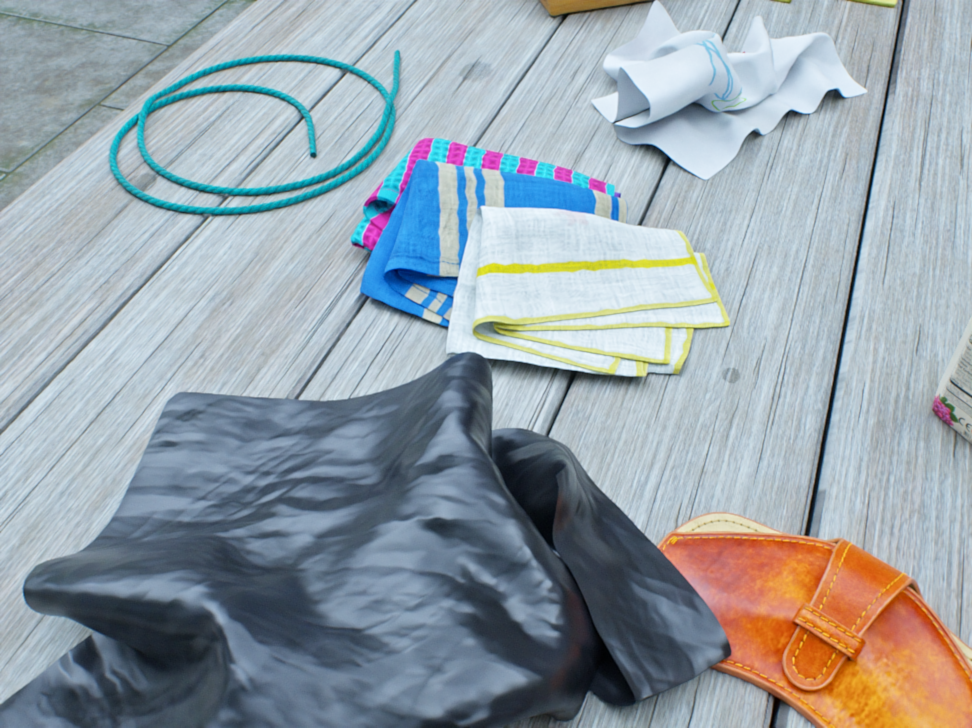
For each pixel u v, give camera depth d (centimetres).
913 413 50.3
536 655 37.0
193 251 60.8
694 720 38.9
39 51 241.9
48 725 38.1
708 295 56.6
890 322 55.2
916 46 77.9
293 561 40.8
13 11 258.1
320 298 57.4
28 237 62.0
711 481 47.4
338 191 65.1
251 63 77.6
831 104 71.8
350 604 37.9
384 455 45.5
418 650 35.8
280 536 42.2
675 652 39.5
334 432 48.2
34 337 55.4
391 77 75.7
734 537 43.8
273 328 55.7
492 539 39.5
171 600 36.8
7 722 38.6
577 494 43.7
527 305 54.2
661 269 57.4
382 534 39.9
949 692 38.4
